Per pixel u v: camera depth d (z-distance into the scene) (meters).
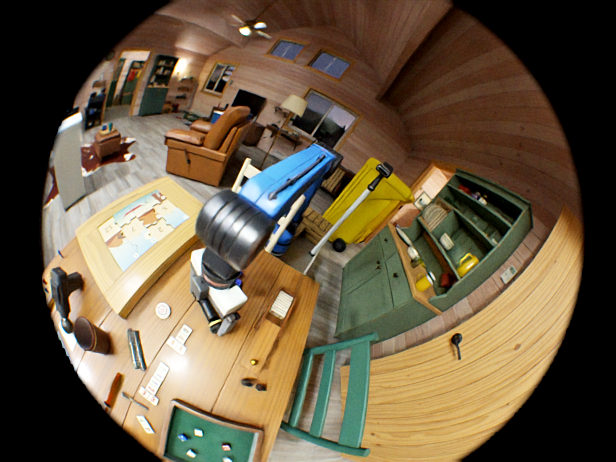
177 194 0.448
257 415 0.182
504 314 0.270
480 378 0.188
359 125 2.978
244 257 0.164
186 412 0.097
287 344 0.381
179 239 0.360
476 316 0.417
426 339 0.797
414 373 0.529
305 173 0.287
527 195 0.359
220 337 0.298
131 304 0.177
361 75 2.268
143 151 1.267
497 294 0.464
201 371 0.206
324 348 0.459
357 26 1.004
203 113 3.295
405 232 1.575
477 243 0.797
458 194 1.065
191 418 0.090
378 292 1.120
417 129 2.192
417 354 0.598
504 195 0.495
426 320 0.896
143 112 1.616
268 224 0.182
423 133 2.054
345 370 0.951
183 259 0.373
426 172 2.073
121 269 0.190
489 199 0.775
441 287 0.959
